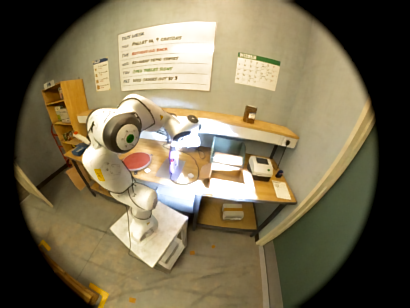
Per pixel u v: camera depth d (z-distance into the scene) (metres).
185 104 1.181
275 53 0.735
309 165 0.703
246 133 0.930
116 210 1.459
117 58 0.957
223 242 1.253
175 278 0.876
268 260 0.955
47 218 0.995
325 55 0.458
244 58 0.831
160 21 0.721
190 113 1.035
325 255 0.404
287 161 1.016
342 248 0.320
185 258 1.071
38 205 1.084
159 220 0.708
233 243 1.238
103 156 0.265
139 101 0.307
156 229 0.643
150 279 0.830
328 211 0.505
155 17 0.698
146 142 1.401
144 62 0.964
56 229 0.937
